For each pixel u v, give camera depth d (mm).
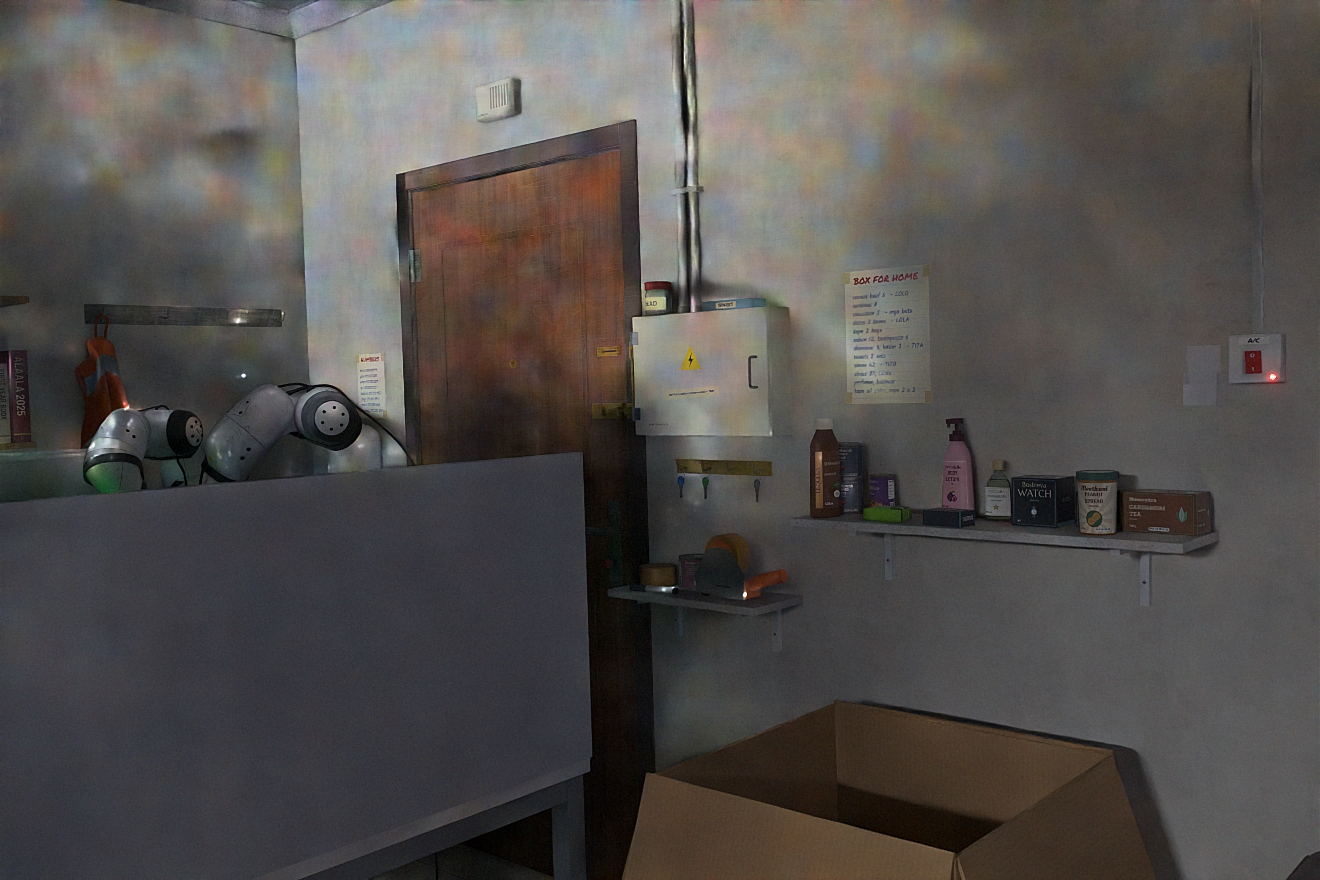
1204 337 2202
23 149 3475
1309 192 2074
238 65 3973
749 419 2795
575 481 2252
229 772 1730
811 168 2753
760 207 2854
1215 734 2225
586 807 3366
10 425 3244
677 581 3085
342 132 3973
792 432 2827
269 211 4062
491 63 3464
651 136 3071
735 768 2305
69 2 3568
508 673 2130
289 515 1800
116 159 3675
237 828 1740
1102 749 2181
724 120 2912
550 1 3290
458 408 3649
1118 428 2315
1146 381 2275
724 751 2280
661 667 3145
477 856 3672
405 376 3800
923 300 2579
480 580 2080
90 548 1579
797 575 2839
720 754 2271
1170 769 2283
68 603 1559
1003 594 2492
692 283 2969
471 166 3533
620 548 3217
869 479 2617
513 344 3468
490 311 3527
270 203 4064
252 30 4010
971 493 2474
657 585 3002
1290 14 2080
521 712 2154
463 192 3581
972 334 2508
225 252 3944
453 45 3573
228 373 3956
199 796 1696
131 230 3712
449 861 3639
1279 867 2164
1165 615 2275
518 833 3567
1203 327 2202
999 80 2439
